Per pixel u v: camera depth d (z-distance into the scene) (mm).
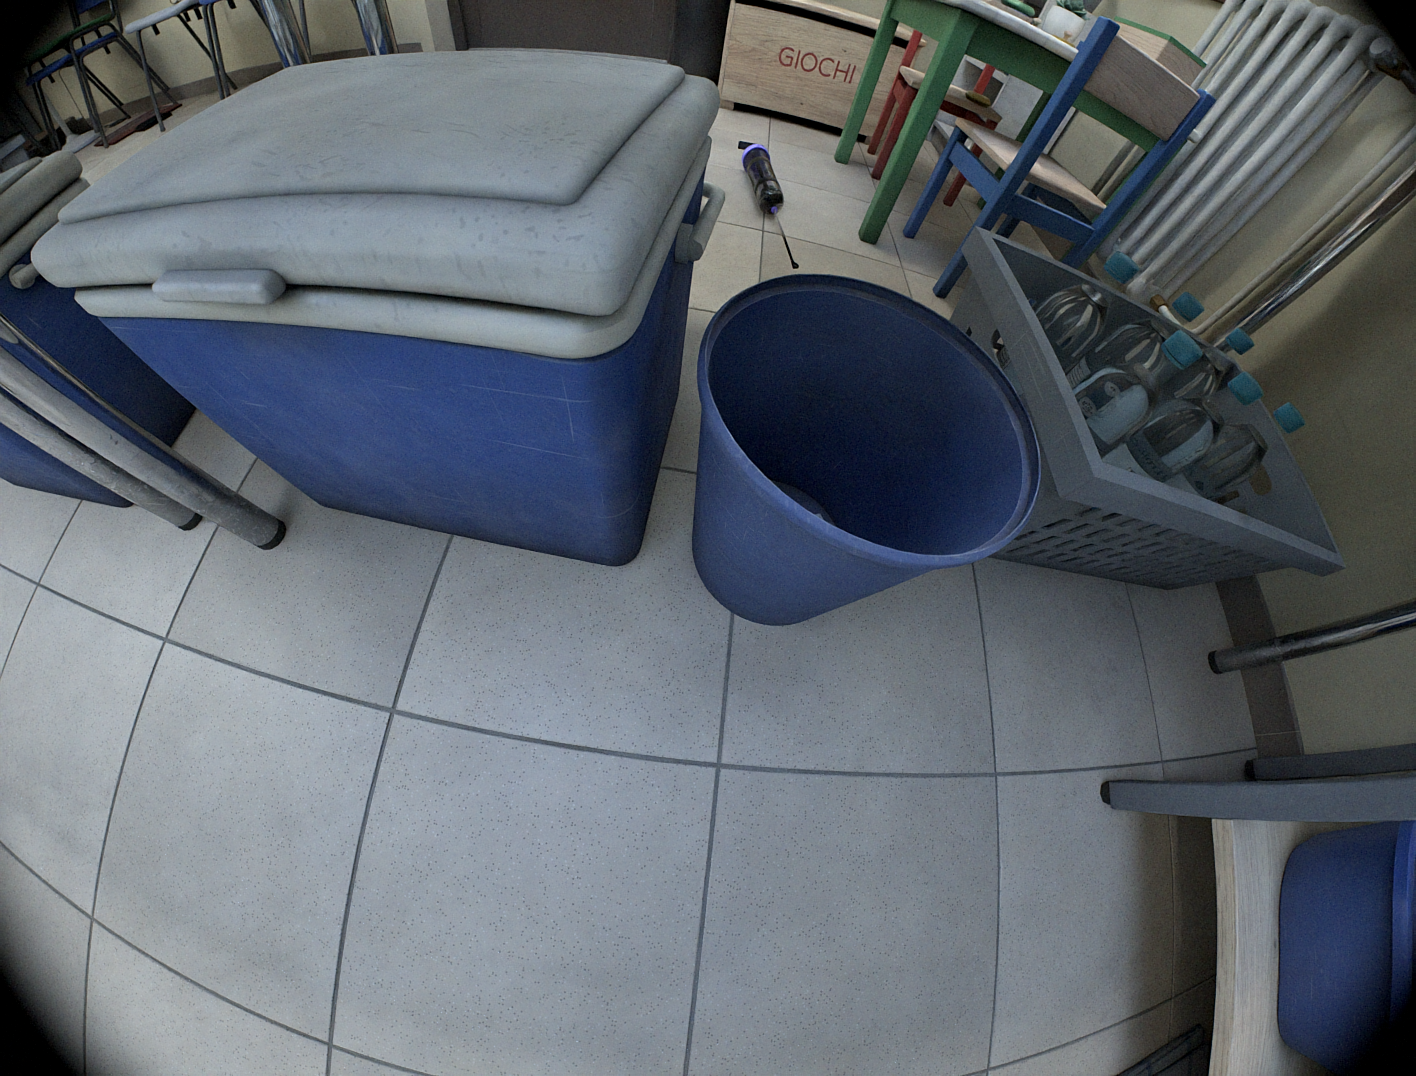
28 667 253
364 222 125
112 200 111
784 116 1224
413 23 1105
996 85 1166
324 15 994
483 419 228
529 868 315
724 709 403
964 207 1099
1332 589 397
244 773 293
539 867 317
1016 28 432
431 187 130
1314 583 427
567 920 302
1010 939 330
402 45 1170
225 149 133
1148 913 346
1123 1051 268
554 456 256
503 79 187
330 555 398
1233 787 264
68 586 306
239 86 1132
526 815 334
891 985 305
